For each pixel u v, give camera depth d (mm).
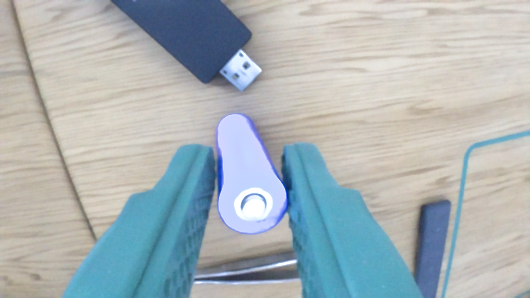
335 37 130
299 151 91
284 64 131
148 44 119
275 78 132
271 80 132
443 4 133
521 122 164
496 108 158
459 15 136
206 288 166
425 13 133
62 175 131
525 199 188
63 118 122
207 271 156
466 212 180
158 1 105
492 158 169
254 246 161
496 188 179
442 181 168
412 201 169
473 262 199
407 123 151
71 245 143
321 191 67
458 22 137
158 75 124
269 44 127
